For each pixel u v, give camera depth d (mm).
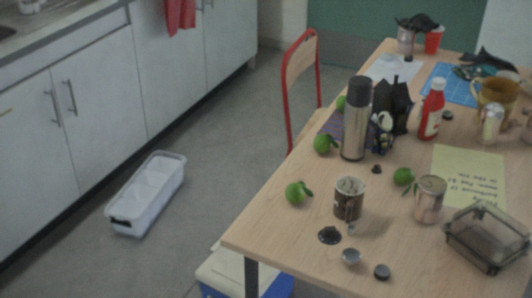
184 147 2998
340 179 1460
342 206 1429
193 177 2786
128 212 2514
